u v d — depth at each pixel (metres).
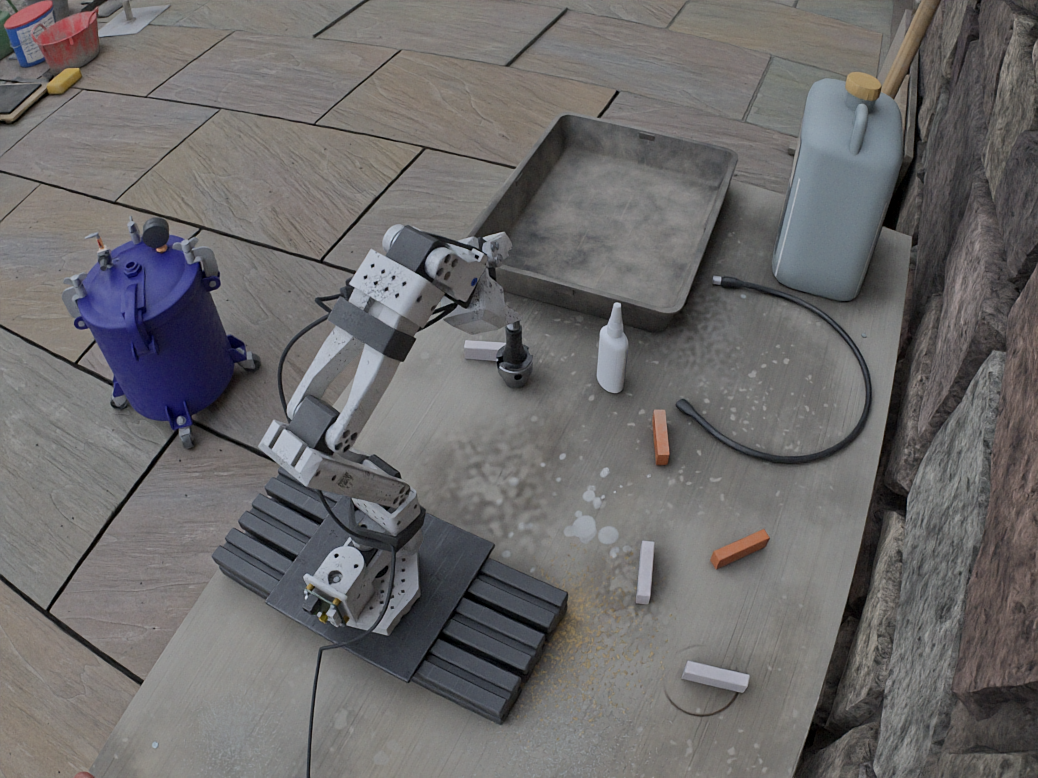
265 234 2.346
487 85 2.876
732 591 0.776
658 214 1.144
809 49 3.137
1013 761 0.298
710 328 1.002
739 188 1.190
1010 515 0.445
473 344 0.961
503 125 2.690
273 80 2.978
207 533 1.699
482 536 0.823
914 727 0.500
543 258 1.084
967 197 0.931
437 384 0.951
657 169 1.212
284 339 2.069
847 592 0.769
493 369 0.964
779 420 0.911
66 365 2.026
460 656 0.696
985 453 0.581
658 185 1.189
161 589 1.604
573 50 3.057
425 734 0.688
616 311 0.855
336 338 0.557
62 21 3.261
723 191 1.087
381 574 0.743
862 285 1.055
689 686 0.714
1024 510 0.421
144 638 1.527
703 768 0.661
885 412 0.915
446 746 0.680
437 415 0.922
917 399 0.900
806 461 0.869
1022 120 0.700
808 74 2.985
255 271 2.241
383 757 0.672
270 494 0.816
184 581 1.620
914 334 1.126
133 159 2.672
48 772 1.306
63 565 1.631
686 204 1.159
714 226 1.131
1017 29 0.738
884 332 0.999
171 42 3.326
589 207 1.154
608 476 0.867
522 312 1.023
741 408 0.923
